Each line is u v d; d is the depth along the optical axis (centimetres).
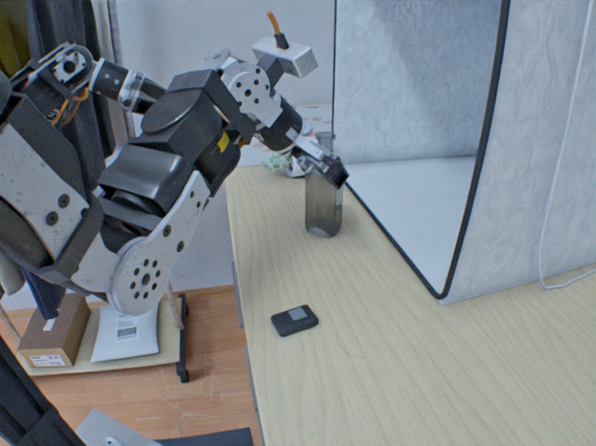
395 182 70.0
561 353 33.8
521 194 35.3
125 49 107.1
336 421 29.2
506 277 42.1
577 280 44.1
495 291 42.9
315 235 54.6
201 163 31.5
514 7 24.6
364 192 66.1
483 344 35.9
